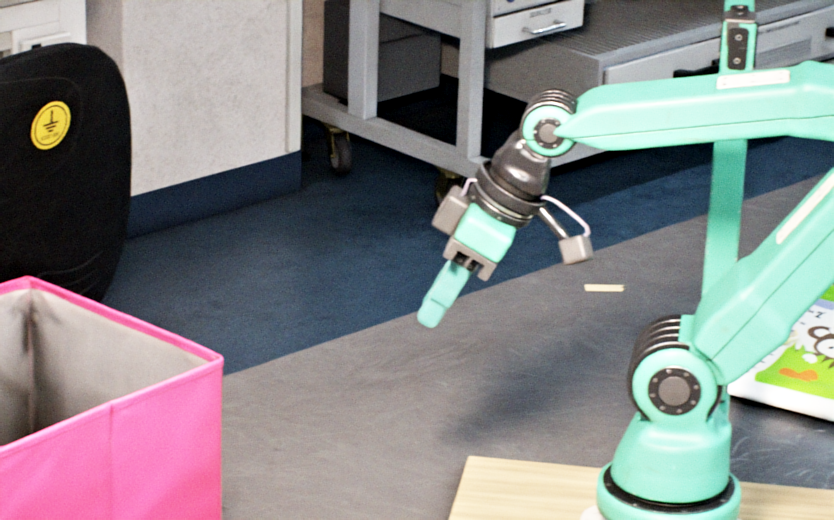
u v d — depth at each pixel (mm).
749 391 2822
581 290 3134
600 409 2809
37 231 3748
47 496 2112
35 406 2442
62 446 2108
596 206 5831
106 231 3892
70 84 3690
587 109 2234
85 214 3827
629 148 2239
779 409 2823
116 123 3825
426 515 2560
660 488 2331
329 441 2714
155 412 2186
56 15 4470
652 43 5915
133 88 5441
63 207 3775
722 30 2446
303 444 2705
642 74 5877
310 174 5980
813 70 2223
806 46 6283
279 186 5823
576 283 3155
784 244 2250
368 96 5829
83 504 2150
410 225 5682
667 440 2323
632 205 5844
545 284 3149
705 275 2536
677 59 5951
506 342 2976
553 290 3132
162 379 2303
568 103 2257
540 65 5926
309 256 5489
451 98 6504
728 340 2276
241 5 5585
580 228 5694
